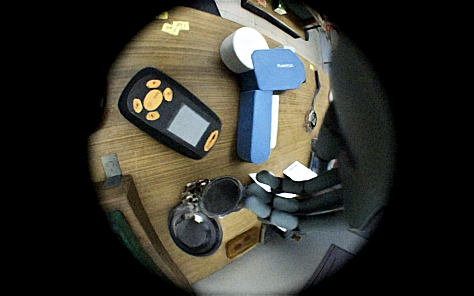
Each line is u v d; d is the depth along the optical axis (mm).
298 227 99
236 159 231
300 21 1394
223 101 192
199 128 153
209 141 165
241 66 166
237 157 232
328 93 460
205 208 187
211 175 206
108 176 109
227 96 194
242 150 213
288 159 339
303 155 394
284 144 313
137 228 96
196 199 168
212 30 150
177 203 177
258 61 168
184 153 149
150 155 143
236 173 238
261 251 333
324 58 2404
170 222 150
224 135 206
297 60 226
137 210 107
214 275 255
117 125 111
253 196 105
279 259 300
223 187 223
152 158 145
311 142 411
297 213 115
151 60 117
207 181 173
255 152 203
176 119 133
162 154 153
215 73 173
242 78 194
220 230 185
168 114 124
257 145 203
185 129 142
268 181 122
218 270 271
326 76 427
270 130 214
